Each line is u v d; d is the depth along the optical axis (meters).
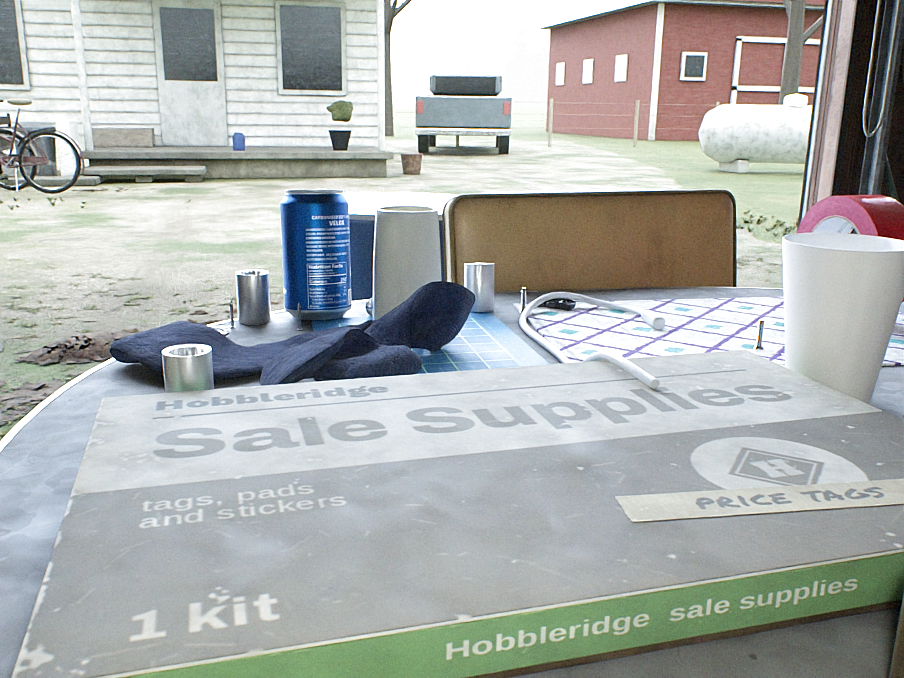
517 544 0.337
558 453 0.427
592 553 0.331
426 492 0.381
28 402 2.782
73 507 0.362
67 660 0.263
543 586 0.307
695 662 0.314
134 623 0.282
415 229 0.740
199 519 0.353
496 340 0.735
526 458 0.420
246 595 0.299
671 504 0.372
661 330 0.780
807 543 0.341
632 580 0.312
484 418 0.473
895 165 2.393
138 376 0.634
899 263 0.541
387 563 0.321
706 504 0.373
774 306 0.883
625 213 1.034
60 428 0.530
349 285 0.802
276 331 0.766
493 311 0.854
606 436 0.450
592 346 0.723
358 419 0.469
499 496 0.378
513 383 0.535
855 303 0.549
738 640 0.327
